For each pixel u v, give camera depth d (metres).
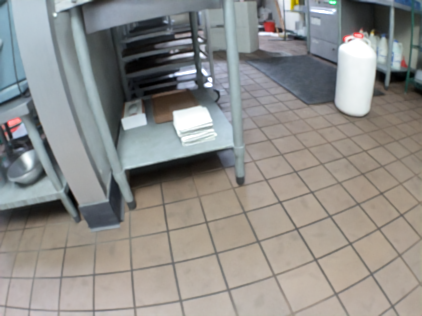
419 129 1.395
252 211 1.007
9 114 0.652
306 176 1.149
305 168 1.199
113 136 1.293
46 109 0.678
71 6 0.567
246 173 1.214
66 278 0.752
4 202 0.835
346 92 1.518
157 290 0.734
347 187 1.049
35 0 0.485
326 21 2.596
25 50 0.556
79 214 1.051
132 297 0.708
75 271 0.784
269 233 0.904
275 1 4.552
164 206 1.079
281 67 2.679
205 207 1.052
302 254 0.805
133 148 1.112
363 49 1.327
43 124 0.699
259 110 1.778
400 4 1.514
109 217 0.960
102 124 0.832
